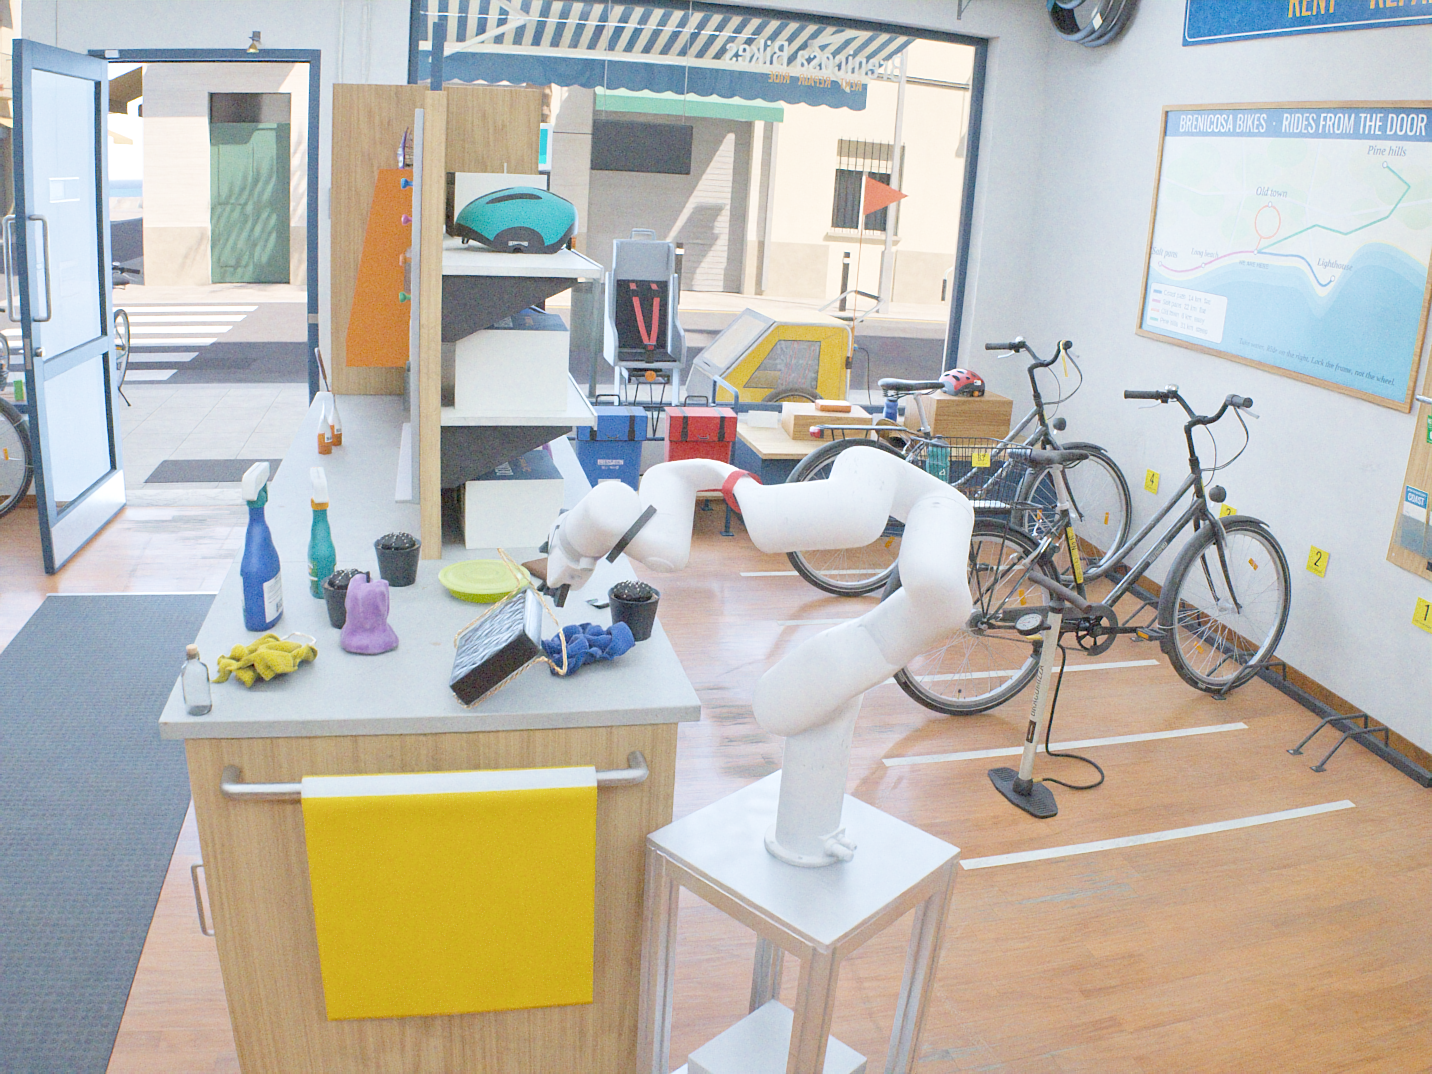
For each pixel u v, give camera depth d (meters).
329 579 1.808
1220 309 4.342
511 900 1.601
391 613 1.901
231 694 1.560
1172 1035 2.158
